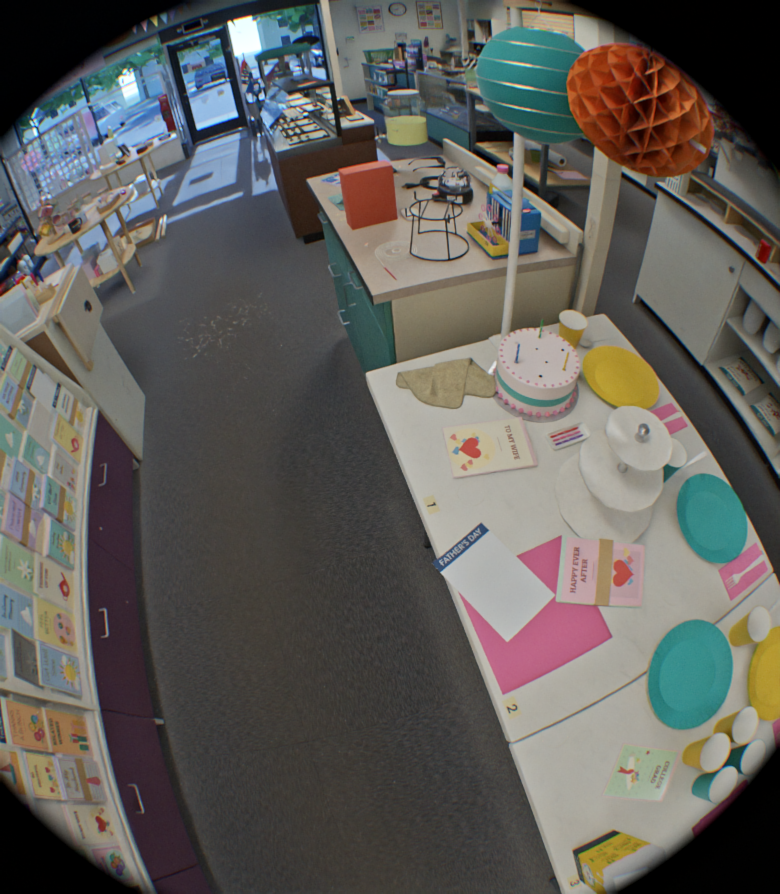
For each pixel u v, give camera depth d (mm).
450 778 1190
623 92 317
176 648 1518
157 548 1765
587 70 309
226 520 1811
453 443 1003
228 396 2194
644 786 541
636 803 526
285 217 3269
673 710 609
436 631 1490
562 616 773
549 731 655
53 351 1390
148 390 2306
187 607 1611
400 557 1657
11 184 2961
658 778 542
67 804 641
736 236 1343
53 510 1201
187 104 5105
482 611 800
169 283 2936
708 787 439
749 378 1754
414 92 1267
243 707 1384
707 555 767
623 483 778
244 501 1853
